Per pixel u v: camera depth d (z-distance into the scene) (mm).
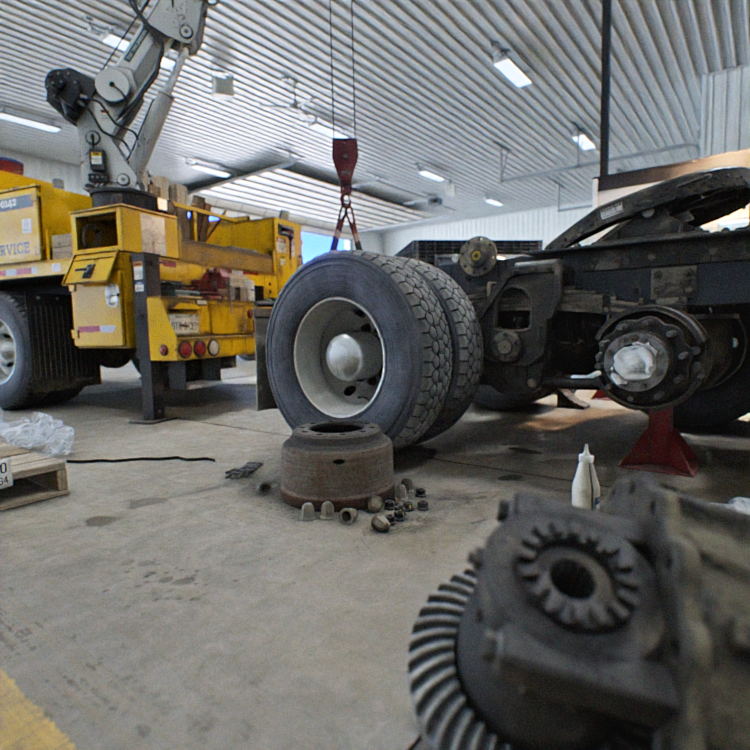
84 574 1444
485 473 2337
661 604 584
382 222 22981
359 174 16868
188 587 1359
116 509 1965
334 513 1876
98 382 4743
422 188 18763
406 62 9730
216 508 1954
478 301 2732
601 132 7448
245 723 887
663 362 1814
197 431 3436
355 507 1896
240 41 8902
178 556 1547
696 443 2818
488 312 2648
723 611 567
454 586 836
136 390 5865
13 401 4444
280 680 994
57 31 8499
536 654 534
